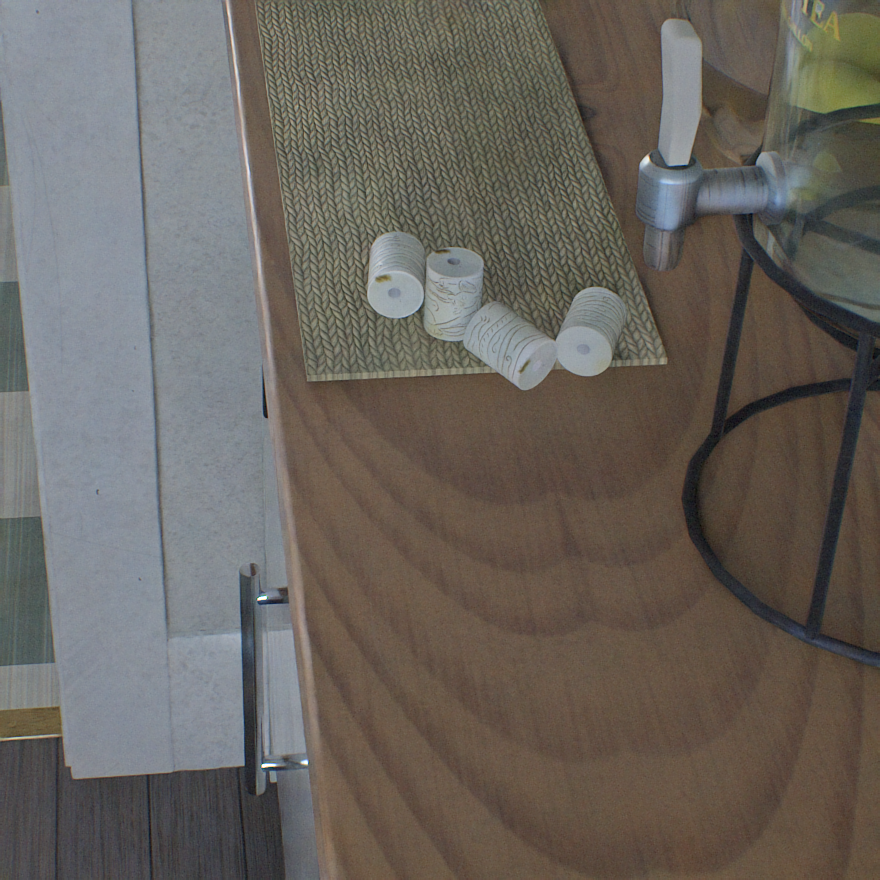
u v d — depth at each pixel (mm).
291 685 1613
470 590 937
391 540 961
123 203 1736
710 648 913
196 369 1859
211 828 2054
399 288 1077
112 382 1834
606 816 837
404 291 1078
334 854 818
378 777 849
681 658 907
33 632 2257
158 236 1778
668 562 955
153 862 2019
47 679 2203
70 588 1958
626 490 993
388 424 1027
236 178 1756
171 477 1922
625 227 1169
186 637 2022
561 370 1065
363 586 936
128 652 2011
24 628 2261
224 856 2028
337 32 1325
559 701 885
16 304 2722
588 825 833
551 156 1217
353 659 901
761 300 1118
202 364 1857
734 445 1022
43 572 2330
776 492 996
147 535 1934
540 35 1330
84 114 1686
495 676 896
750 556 960
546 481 997
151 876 2006
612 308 1056
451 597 933
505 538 964
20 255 1772
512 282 1117
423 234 1150
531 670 899
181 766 2108
